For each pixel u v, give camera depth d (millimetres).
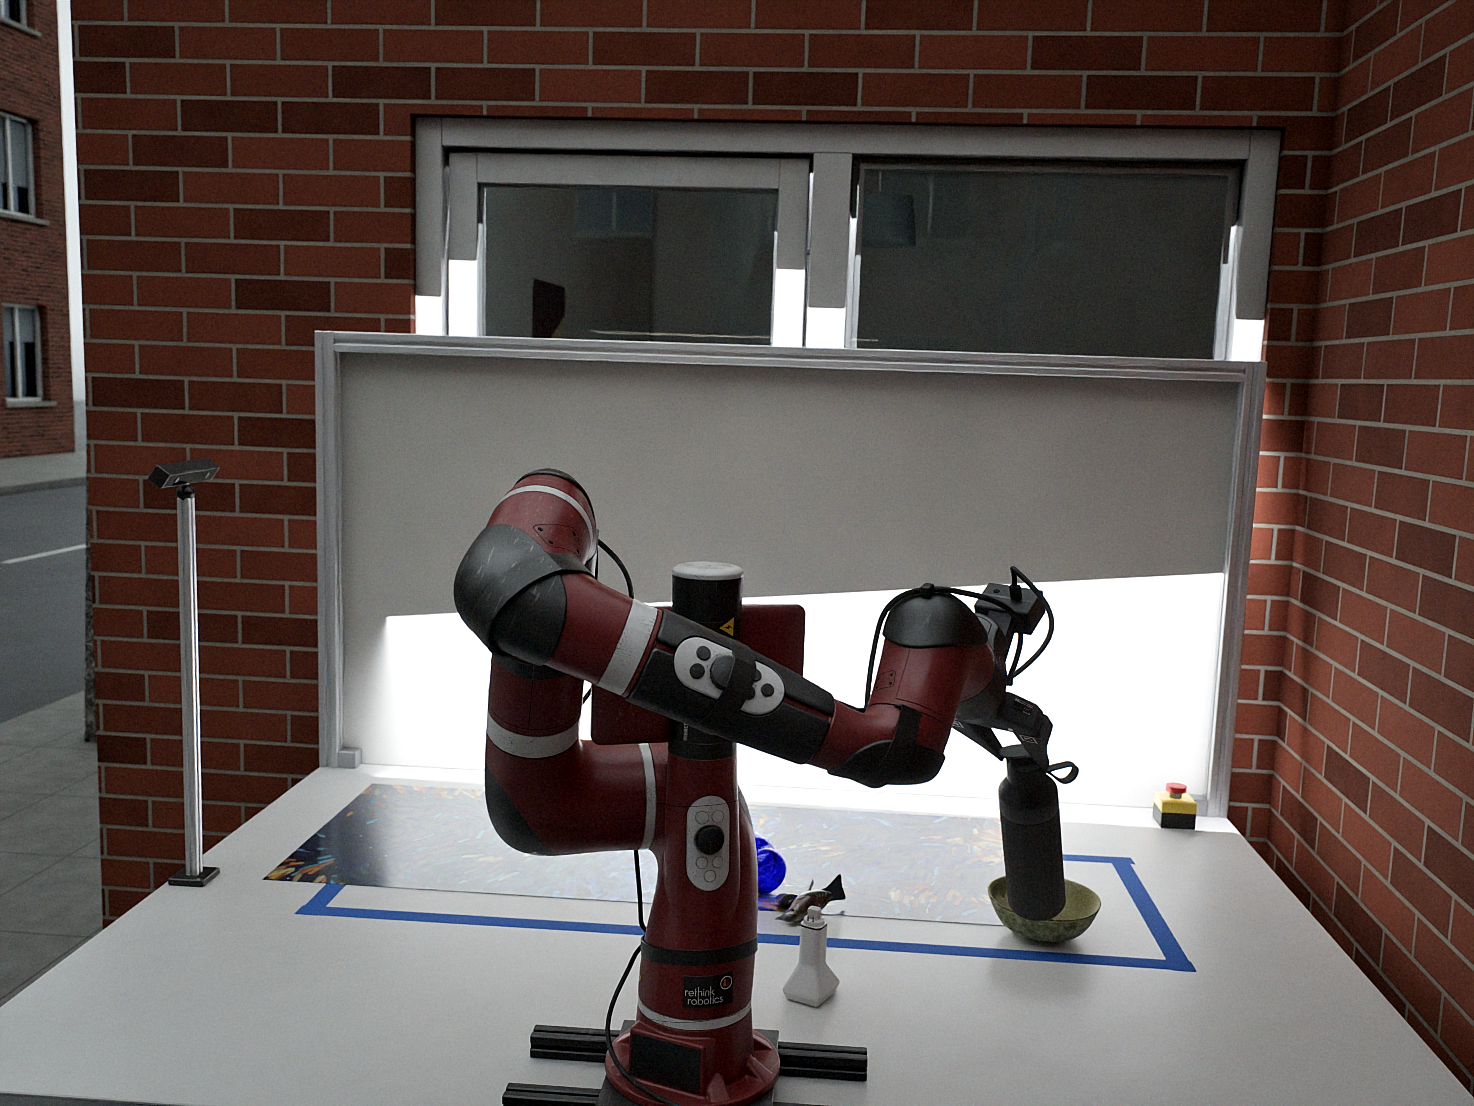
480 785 2710
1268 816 2797
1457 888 1924
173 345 2901
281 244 2846
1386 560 2236
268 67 2798
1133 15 2612
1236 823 2806
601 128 2769
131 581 2985
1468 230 1990
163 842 3063
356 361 2713
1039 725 1436
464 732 2804
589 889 2185
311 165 2817
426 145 2811
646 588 2732
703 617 1461
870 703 1275
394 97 2780
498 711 1440
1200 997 1879
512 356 2647
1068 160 2730
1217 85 2614
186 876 2159
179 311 2889
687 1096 1491
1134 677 2680
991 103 2661
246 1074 1593
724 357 2616
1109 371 2563
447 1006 1776
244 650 2980
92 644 5950
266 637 2970
